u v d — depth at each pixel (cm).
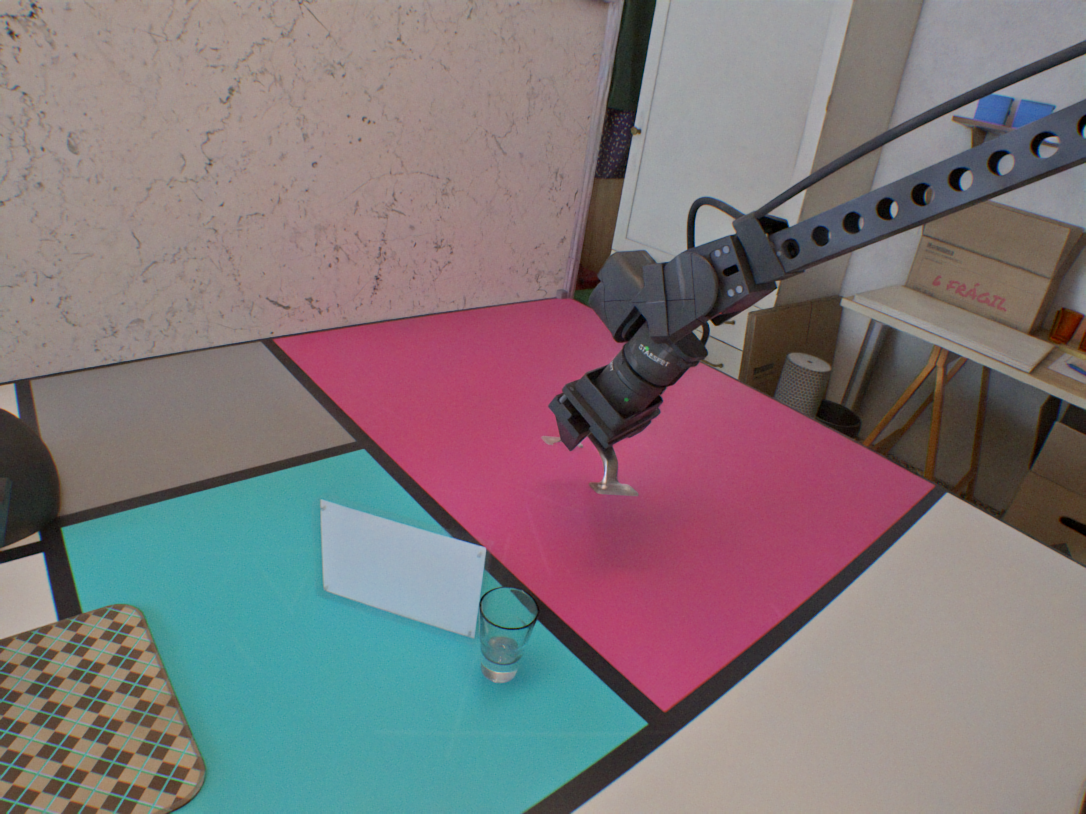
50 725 42.1
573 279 146.7
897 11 191.0
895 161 222.4
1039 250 164.8
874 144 39.3
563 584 65.5
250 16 83.1
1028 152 35.2
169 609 54.4
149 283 91.0
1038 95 182.1
